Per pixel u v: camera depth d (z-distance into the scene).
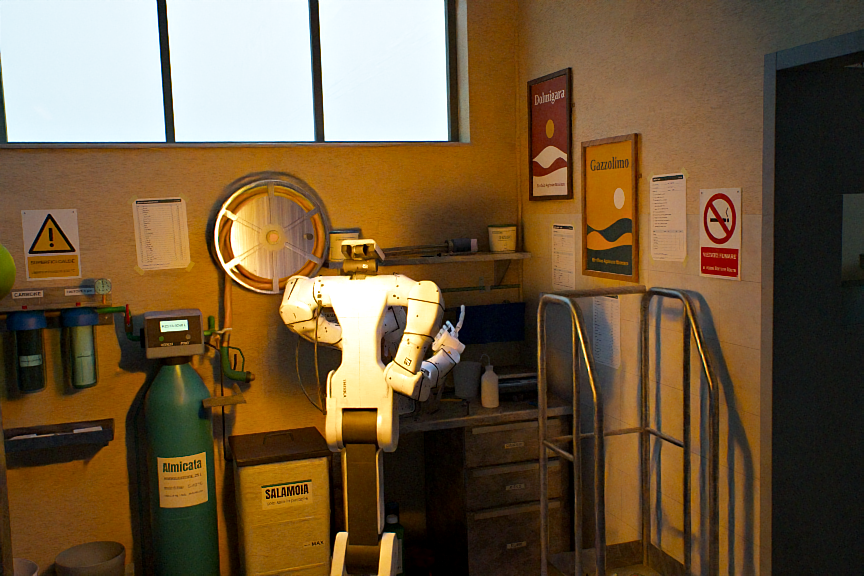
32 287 3.425
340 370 2.762
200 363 3.659
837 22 2.179
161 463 3.347
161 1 3.622
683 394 2.781
